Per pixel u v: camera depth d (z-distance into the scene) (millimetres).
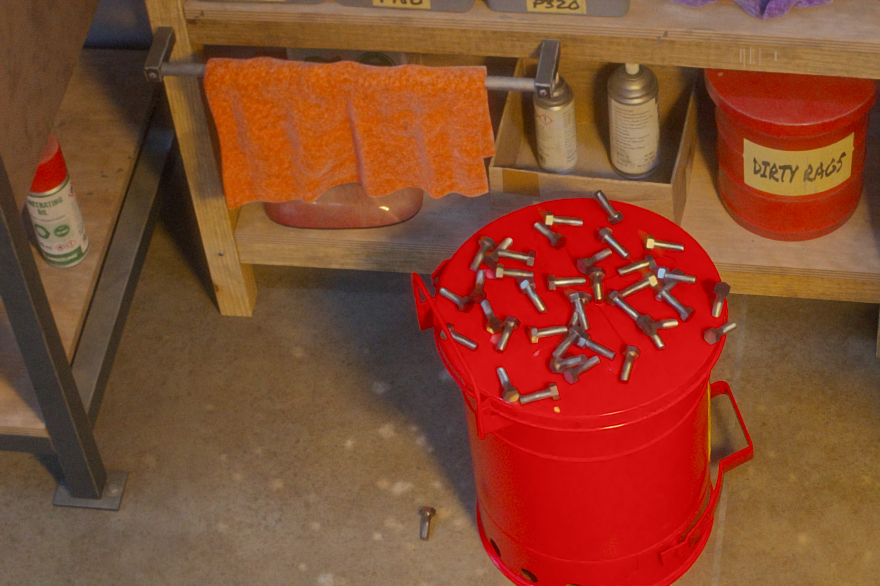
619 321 2684
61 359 2825
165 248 3288
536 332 2648
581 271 2719
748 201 3021
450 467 3063
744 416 3110
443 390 3137
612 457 2697
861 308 3217
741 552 2984
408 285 3244
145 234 3133
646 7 2740
